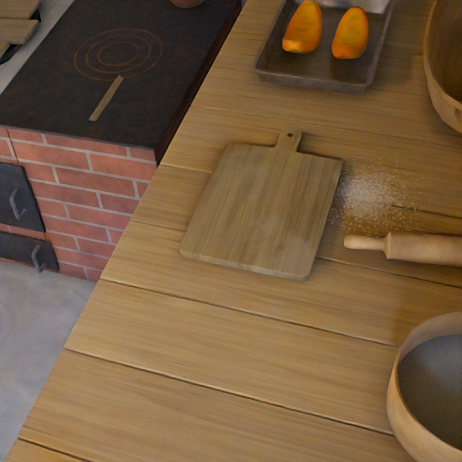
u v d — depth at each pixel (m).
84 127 1.908
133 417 1.225
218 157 1.593
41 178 2.102
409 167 1.500
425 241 1.308
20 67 2.129
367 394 1.192
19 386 2.218
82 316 1.371
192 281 1.388
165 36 2.127
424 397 1.143
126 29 2.178
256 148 1.568
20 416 2.152
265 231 1.418
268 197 1.473
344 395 1.197
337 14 1.880
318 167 1.508
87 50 2.135
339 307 1.307
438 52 1.634
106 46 2.134
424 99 1.629
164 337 1.317
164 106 1.919
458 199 1.429
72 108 1.967
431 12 1.601
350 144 1.565
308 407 1.193
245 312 1.334
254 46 1.837
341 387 1.207
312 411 1.187
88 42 2.161
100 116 1.928
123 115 1.918
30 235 2.359
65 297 2.411
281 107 1.671
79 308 2.374
